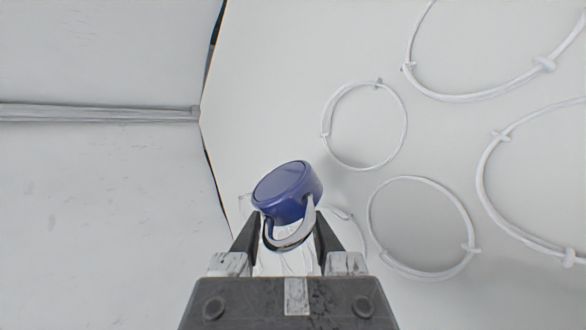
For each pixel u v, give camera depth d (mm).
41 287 281
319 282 69
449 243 129
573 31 80
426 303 145
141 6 298
